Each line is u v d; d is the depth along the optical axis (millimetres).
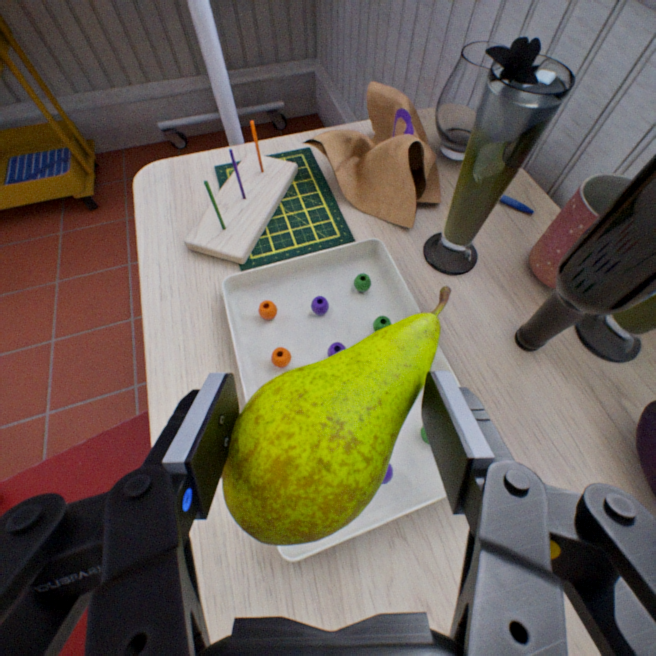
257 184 399
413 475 261
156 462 82
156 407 285
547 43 412
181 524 76
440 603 225
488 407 290
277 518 94
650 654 63
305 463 93
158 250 368
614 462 270
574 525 69
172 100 1195
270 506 94
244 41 1136
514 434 279
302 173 432
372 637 51
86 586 69
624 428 284
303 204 404
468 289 351
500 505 68
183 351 310
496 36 479
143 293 341
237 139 571
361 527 239
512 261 370
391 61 764
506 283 355
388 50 763
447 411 93
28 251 1021
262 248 370
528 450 273
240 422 107
